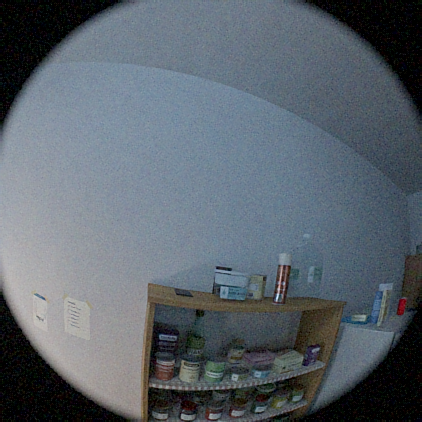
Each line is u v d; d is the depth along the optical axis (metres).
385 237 1.562
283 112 1.401
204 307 0.616
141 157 1.010
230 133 1.202
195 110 1.168
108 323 0.782
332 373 0.700
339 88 1.033
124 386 0.693
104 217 0.894
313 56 0.865
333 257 1.252
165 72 1.178
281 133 1.335
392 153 1.420
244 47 0.941
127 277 0.869
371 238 1.457
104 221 0.891
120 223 0.913
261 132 1.278
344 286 1.242
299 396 0.659
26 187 0.766
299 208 1.236
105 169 0.940
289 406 0.625
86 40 0.805
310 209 1.264
